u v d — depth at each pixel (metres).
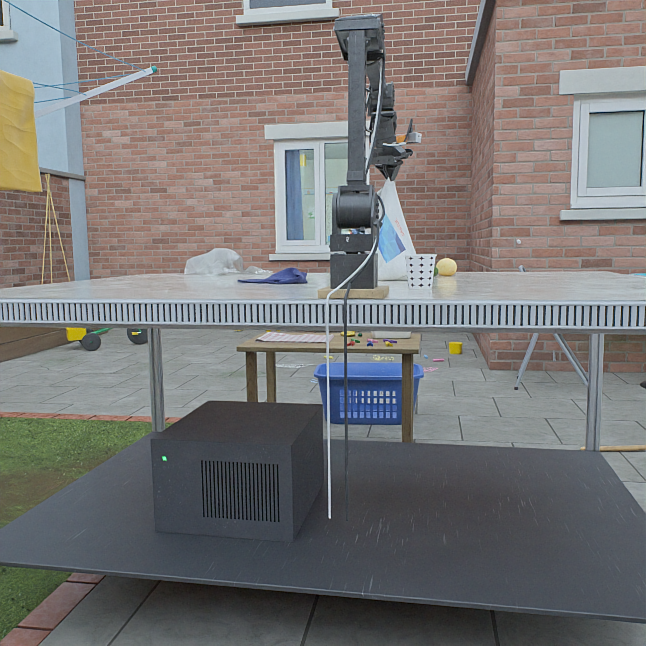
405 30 6.950
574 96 4.469
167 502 1.587
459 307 1.124
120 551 1.503
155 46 7.415
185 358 5.411
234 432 1.619
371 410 3.331
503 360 4.714
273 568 1.414
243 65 7.278
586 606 1.251
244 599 1.713
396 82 7.032
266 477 1.530
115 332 7.135
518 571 1.387
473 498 1.787
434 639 1.529
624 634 1.540
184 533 1.589
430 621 1.602
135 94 7.523
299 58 7.168
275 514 1.538
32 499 2.413
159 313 1.231
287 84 7.225
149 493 1.854
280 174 7.412
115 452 2.953
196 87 7.396
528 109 4.471
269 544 1.528
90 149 7.698
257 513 1.546
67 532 1.607
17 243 6.513
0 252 6.255
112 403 3.893
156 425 2.484
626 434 3.129
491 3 4.575
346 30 1.251
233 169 7.446
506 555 1.459
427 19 6.900
